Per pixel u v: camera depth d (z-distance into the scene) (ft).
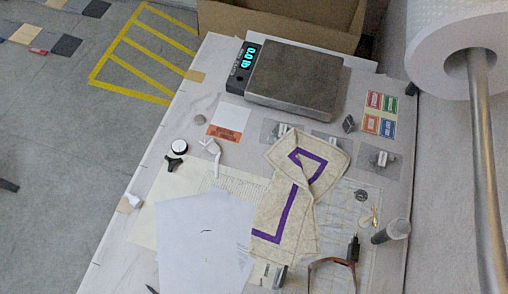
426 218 2.676
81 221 5.715
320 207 2.952
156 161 3.125
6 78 7.203
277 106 3.352
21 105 6.862
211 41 3.902
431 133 3.055
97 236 5.602
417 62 1.815
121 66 7.447
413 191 3.109
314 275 2.671
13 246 5.455
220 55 3.800
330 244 2.797
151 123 6.739
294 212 2.910
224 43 3.893
